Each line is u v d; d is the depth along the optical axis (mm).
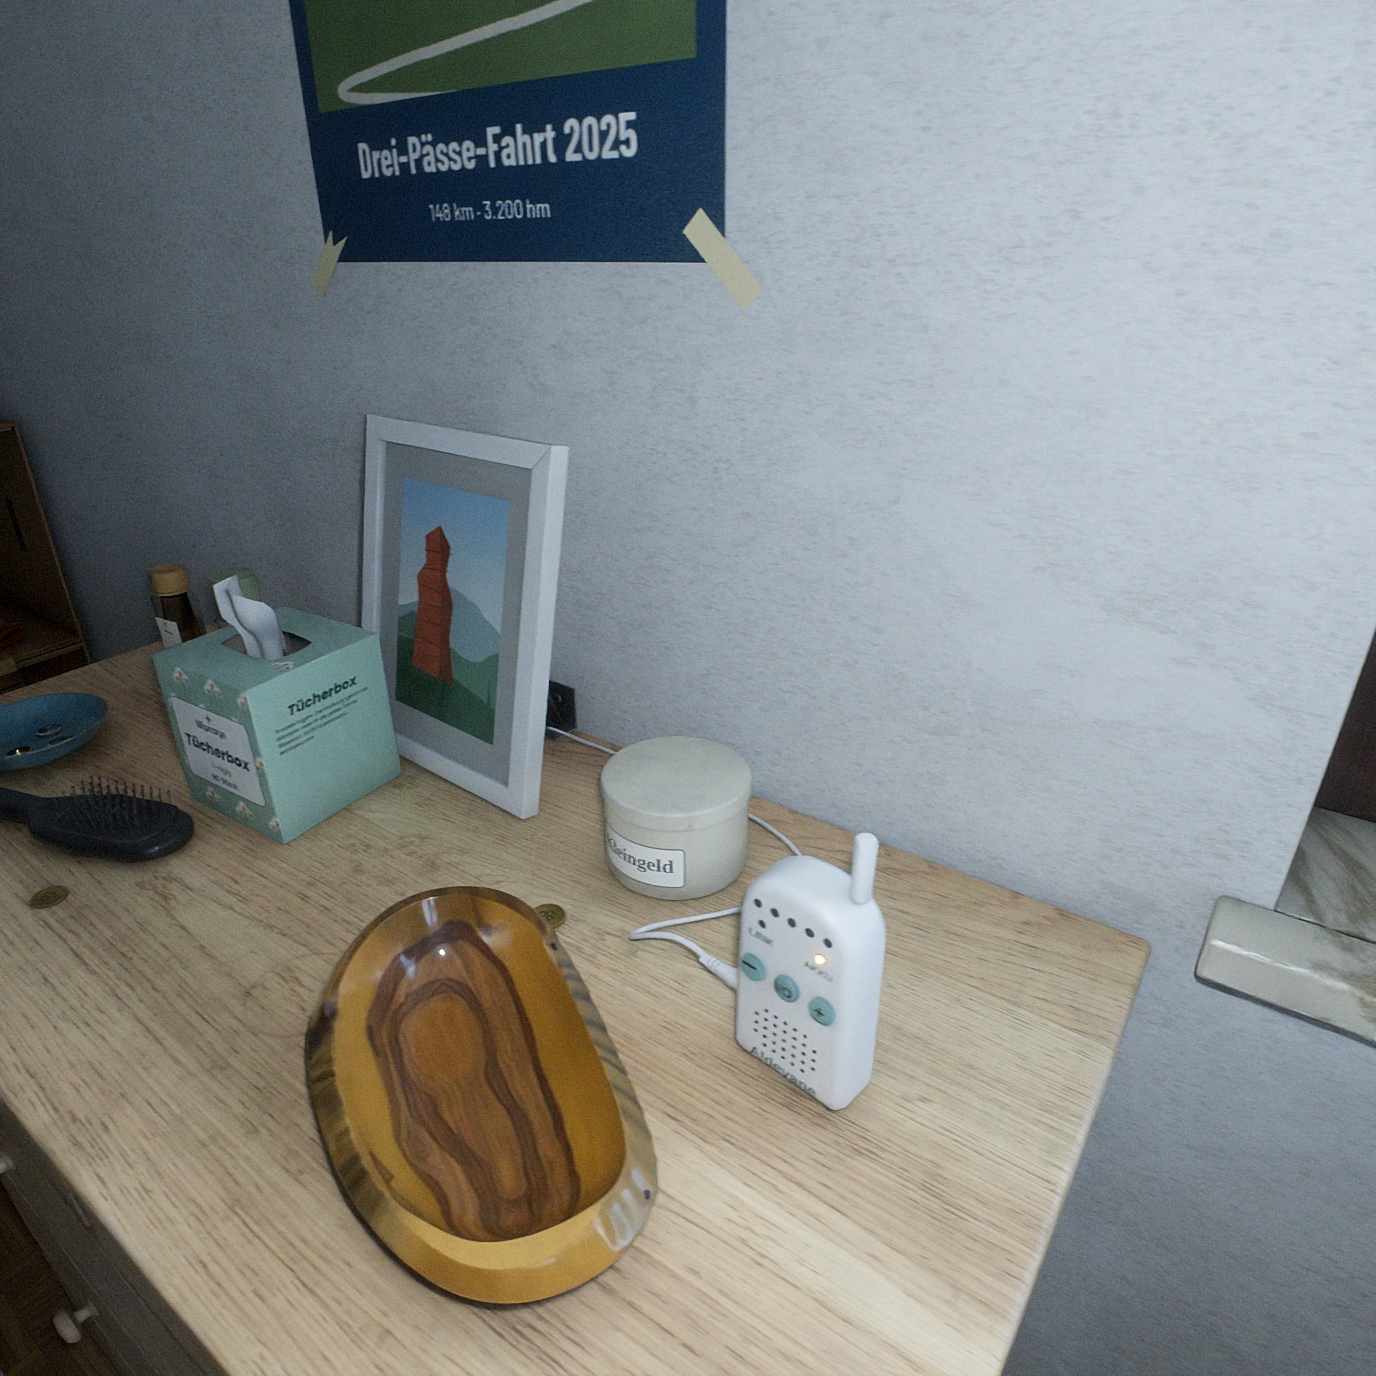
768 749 697
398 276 741
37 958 536
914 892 594
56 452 1279
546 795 700
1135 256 438
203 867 618
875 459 559
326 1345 345
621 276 616
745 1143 427
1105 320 457
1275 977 480
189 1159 417
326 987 448
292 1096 450
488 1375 336
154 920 568
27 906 579
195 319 941
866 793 658
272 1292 363
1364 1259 560
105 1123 434
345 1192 404
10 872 611
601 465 689
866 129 489
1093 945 547
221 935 556
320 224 773
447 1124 423
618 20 543
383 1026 461
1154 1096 609
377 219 726
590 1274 330
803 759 681
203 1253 377
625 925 566
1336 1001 465
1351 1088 526
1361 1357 587
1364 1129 530
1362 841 573
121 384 1089
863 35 472
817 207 521
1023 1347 782
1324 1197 562
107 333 1064
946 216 482
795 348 562
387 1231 341
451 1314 356
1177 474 464
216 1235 384
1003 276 477
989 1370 337
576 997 448
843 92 489
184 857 628
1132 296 446
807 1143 427
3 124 1035
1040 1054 473
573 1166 399
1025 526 520
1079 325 465
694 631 697
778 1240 384
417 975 494
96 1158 416
